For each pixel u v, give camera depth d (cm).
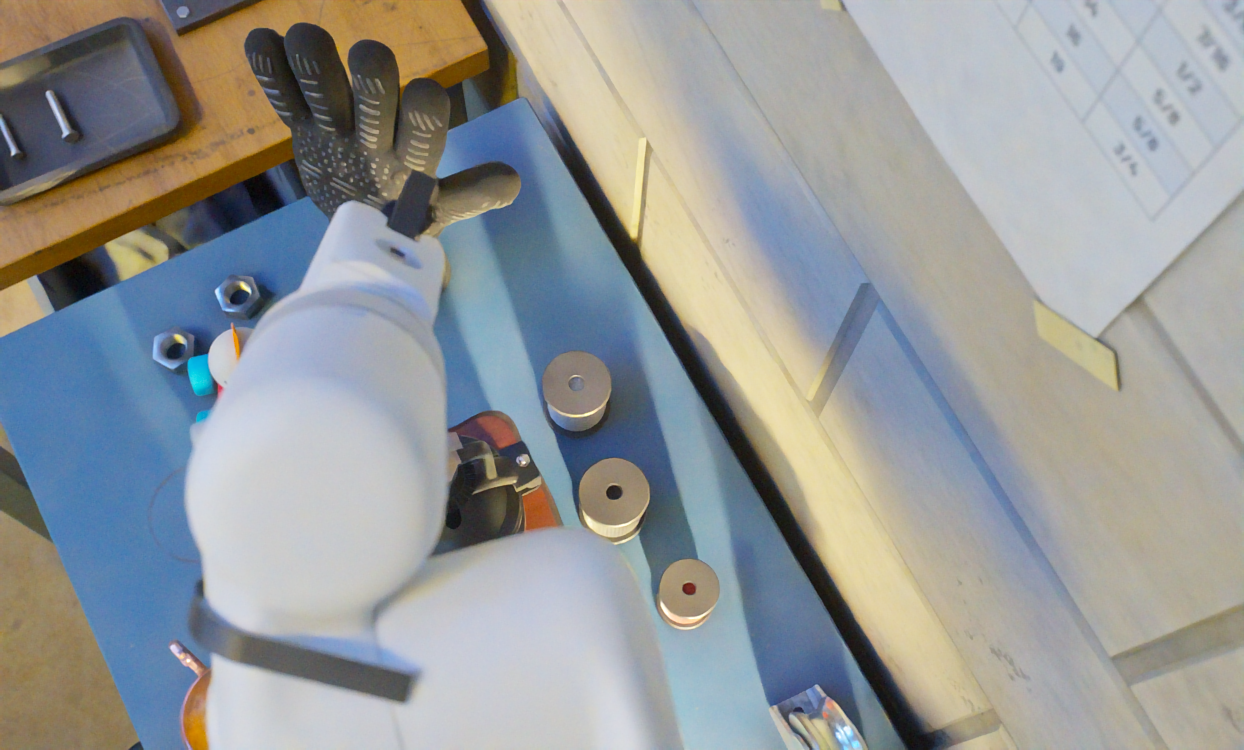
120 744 194.7
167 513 110.7
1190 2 42.9
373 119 90.8
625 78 101.2
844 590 111.5
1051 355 62.0
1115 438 60.2
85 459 111.7
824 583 117.3
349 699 43.7
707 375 119.5
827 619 110.0
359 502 42.1
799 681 108.5
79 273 189.5
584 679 44.2
